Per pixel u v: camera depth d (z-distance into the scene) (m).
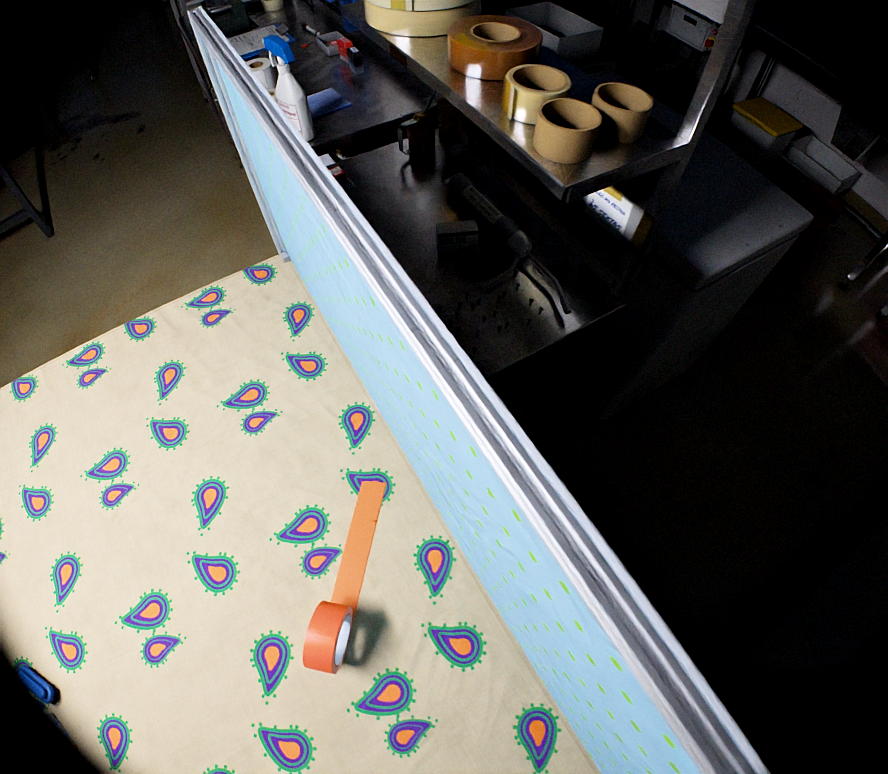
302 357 1.014
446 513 0.763
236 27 1.637
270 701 0.690
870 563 1.252
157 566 0.789
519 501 0.277
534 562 0.392
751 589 1.458
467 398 0.301
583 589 0.244
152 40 3.613
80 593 0.757
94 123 2.893
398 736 0.671
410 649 0.735
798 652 1.117
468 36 0.681
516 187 1.508
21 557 0.781
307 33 1.619
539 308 0.927
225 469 0.884
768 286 2.134
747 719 1.258
